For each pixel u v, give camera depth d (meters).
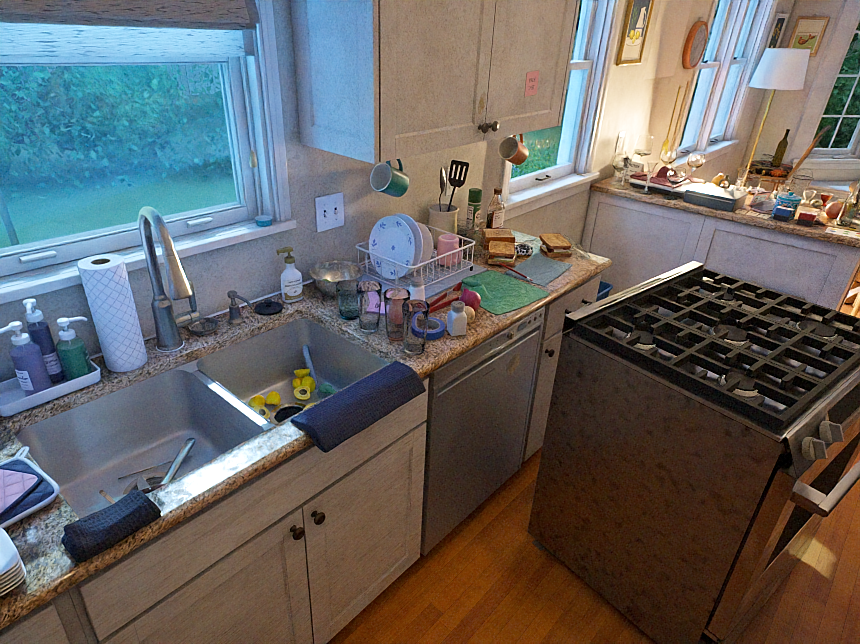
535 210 2.952
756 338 1.667
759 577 1.592
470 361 1.708
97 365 1.457
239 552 1.241
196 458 1.505
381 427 1.479
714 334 1.720
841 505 2.403
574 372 1.747
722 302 1.854
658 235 3.193
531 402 2.215
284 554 1.364
